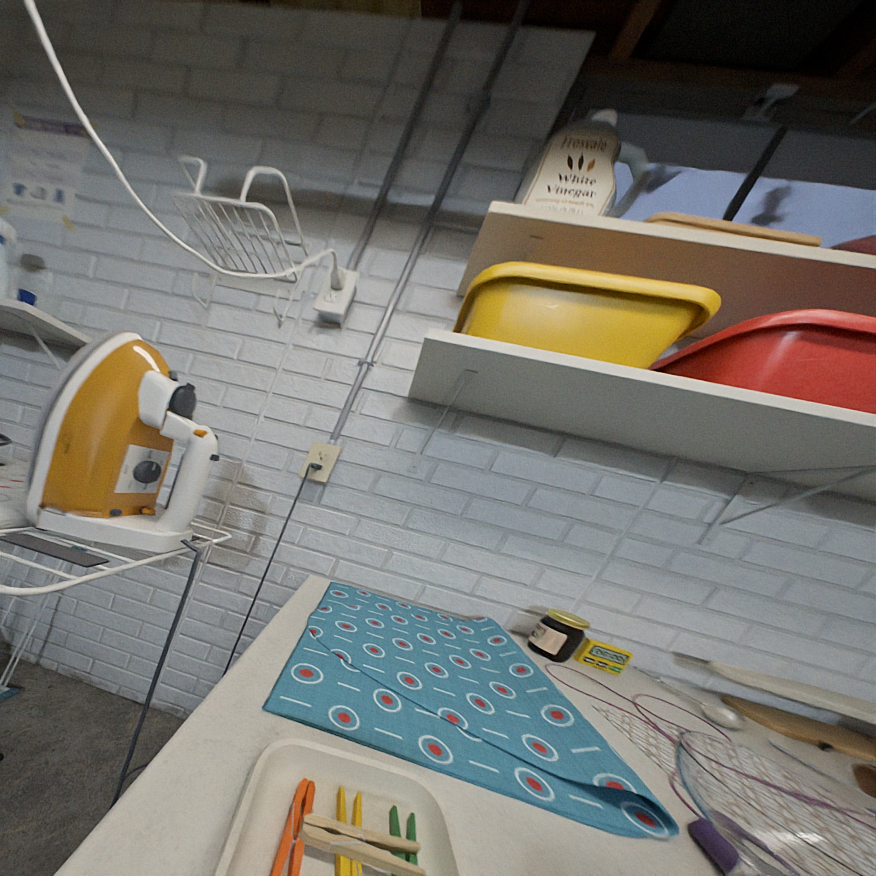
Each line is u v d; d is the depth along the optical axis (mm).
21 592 206
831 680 650
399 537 747
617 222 438
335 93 638
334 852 193
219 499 804
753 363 410
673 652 694
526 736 356
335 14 619
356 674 396
